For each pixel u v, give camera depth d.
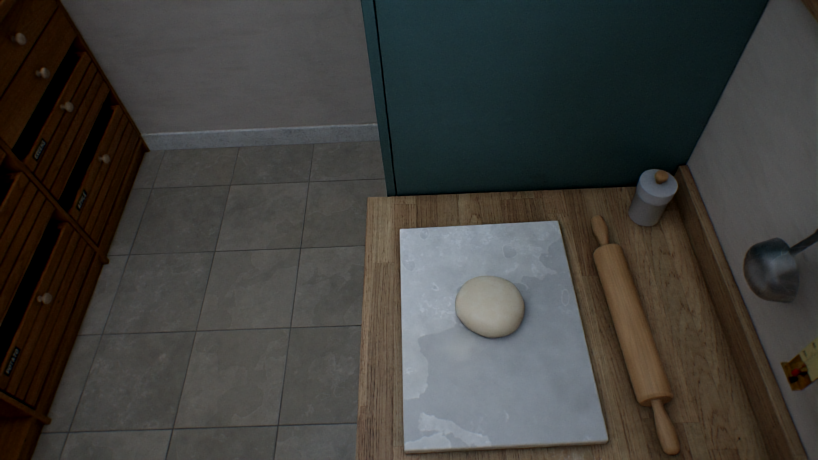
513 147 1.038
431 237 1.051
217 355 1.923
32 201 1.772
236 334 1.967
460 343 0.923
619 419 0.857
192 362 1.912
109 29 2.043
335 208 2.283
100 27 2.036
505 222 1.087
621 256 0.973
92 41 2.083
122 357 1.934
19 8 1.743
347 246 2.171
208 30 2.054
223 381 1.867
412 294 0.981
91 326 2.010
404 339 0.932
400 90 0.925
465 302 0.924
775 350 0.826
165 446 1.750
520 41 0.853
